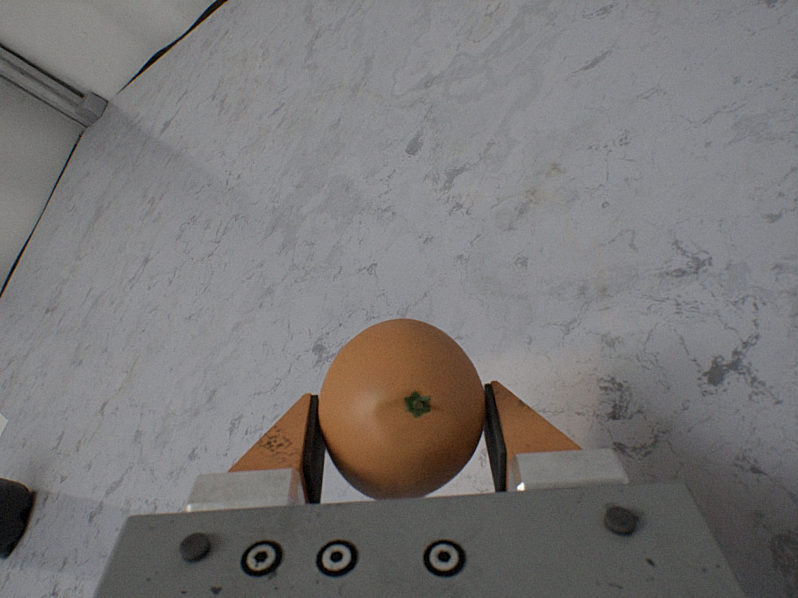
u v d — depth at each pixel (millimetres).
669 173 280
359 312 389
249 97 695
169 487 450
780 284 227
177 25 1034
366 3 590
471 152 384
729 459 214
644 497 134
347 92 535
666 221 271
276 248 498
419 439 164
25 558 562
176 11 1014
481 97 401
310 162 524
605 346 264
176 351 539
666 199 276
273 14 767
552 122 346
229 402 445
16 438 721
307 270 452
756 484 205
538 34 390
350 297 402
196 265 590
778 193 243
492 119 384
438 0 497
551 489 138
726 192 258
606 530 128
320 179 499
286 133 584
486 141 378
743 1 294
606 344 264
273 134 603
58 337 781
